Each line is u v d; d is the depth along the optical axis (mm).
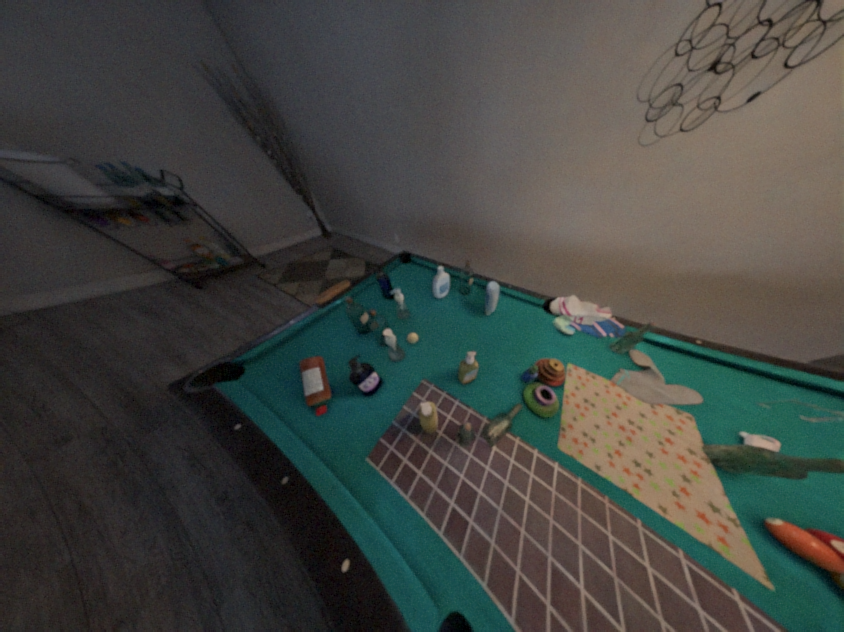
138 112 2152
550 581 495
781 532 557
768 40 1030
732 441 699
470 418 713
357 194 2719
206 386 778
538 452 646
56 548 1148
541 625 466
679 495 602
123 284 2349
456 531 534
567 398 765
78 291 2235
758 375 855
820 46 1014
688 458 658
